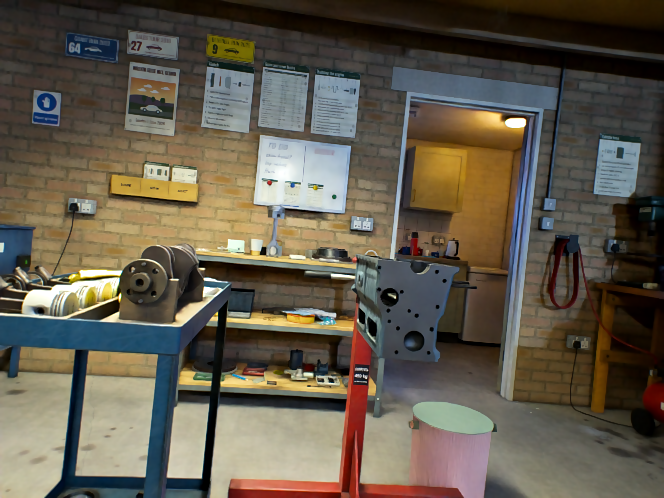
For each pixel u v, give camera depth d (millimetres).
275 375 2729
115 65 2816
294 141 2929
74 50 2784
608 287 3027
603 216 3179
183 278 994
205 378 2518
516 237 3240
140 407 2426
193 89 2867
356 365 1503
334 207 2968
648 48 2848
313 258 2682
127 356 2875
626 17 2708
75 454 1427
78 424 1425
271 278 2953
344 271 2554
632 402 3240
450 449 1669
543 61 3101
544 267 3145
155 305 863
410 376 3486
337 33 2951
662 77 3191
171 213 2876
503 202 5524
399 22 2684
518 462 2219
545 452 2369
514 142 5131
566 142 3134
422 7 2696
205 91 2869
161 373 755
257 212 2933
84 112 2806
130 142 2840
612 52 2825
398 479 1935
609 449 2504
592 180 3164
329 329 2555
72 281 1036
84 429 2126
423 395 3066
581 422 2877
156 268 820
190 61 2863
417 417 1760
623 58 2875
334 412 2605
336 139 2972
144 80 2830
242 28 2888
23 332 728
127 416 2302
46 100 2776
